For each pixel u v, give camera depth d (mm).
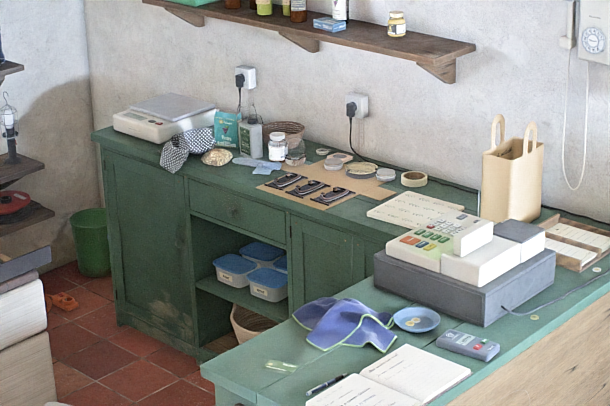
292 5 4480
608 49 3770
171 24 5277
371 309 3429
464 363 3194
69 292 5691
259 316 5098
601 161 3977
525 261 3500
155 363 5066
